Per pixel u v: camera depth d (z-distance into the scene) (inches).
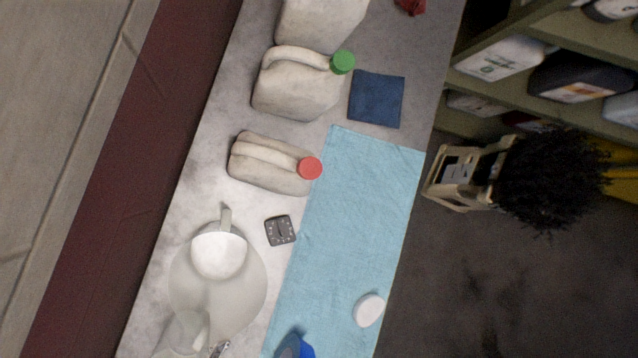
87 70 8.83
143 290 29.71
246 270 30.06
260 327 29.45
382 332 63.10
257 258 30.21
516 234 65.82
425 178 66.99
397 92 32.01
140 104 14.05
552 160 43.59
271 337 29.32
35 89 7.01
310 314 29.62
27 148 7.42
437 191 62.57
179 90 20.43
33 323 10.88
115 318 25.19
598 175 43.73
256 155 20.35
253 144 20.67
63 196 9.93
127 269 23.35
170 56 16.03
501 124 63.79
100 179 12.43
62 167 9.28
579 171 43.84
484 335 63.29
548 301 64.26
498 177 49.96
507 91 46.56
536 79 45.20
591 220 66.38
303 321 29.53
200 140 31.53
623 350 63.30
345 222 30.67
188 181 31.02
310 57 21.19
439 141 68.01
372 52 32.90
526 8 30.91
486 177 52.89
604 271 65.14
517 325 63.61
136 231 22.00
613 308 64.26
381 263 30.20
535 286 64.59
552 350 63.12
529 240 65.70
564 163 42.70
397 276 64.46
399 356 62.59
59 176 9.28
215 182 31.04
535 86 45.05
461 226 65.87
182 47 17.67
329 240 30.47
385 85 32.21
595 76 38.50
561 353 63.07
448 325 63.43
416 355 62.66
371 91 32.11
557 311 64.05
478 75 45.70
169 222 30.51
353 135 31.76
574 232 66.03
